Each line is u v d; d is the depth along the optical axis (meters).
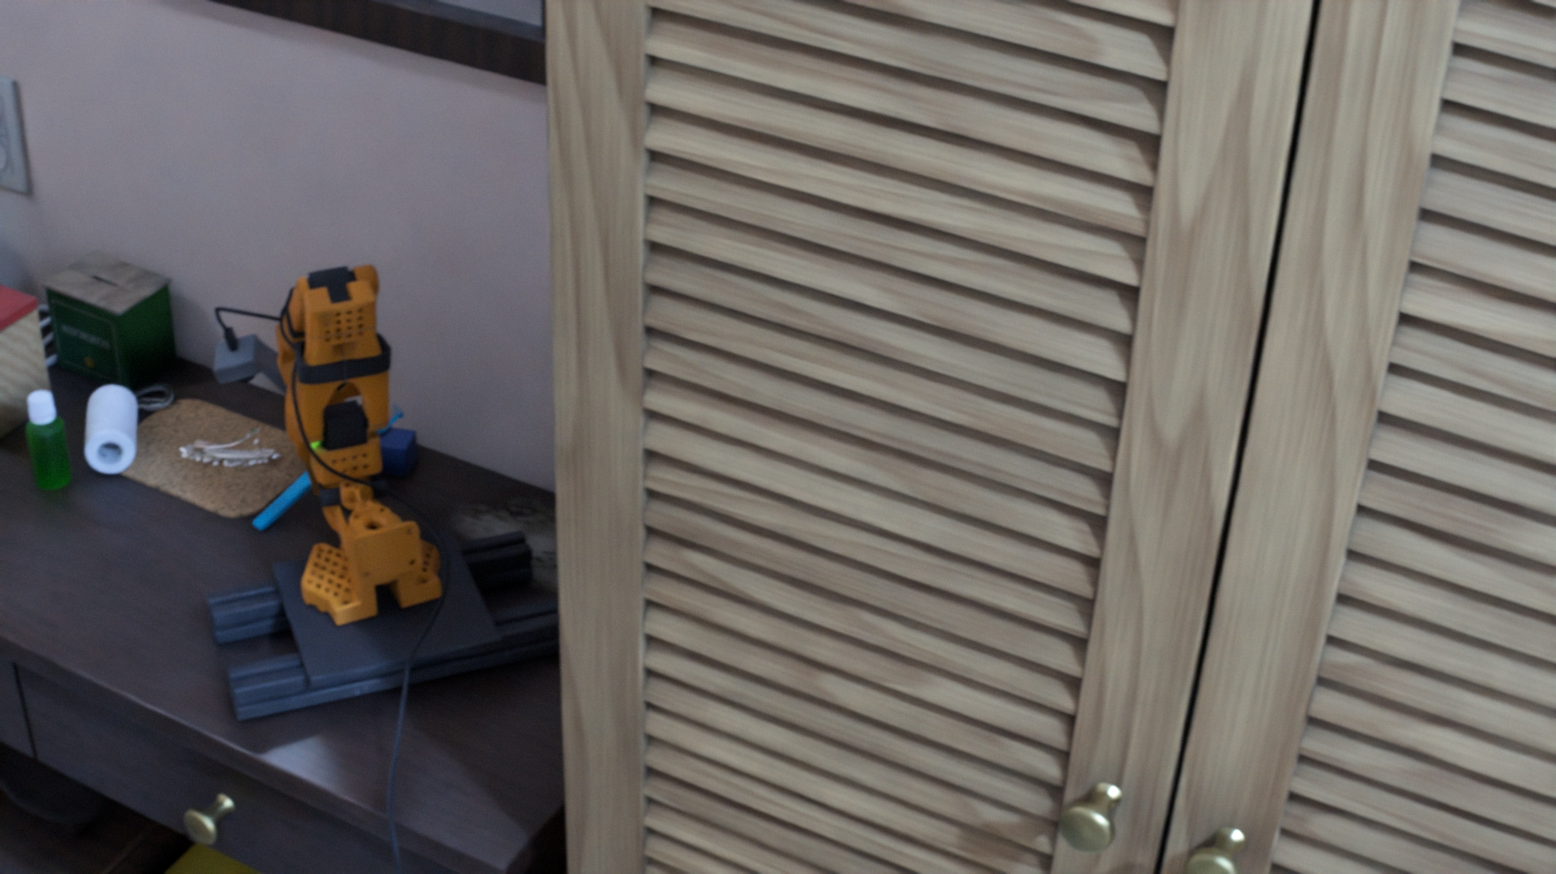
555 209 1.184
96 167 1.955
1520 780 1.065
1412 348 0.982
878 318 1.127
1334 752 1.115
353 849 1.590
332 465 1.647
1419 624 1.059
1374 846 1.133
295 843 1.625
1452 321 0.963
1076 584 1.142
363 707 1.612
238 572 1.740
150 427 1.901
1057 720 1.202
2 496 1.812
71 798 2.115
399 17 1.662
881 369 1.141
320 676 1.582
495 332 1.810
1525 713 1.051
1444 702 1.067
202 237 1.930
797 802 1.335
